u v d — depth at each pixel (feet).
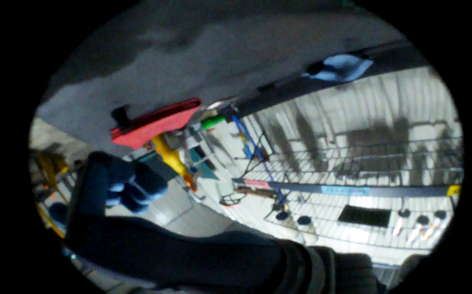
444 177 0.796
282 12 0.196
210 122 1.574
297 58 0.661
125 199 0.221
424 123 0.865
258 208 4.982
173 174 7.581
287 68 0.857
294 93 1.604
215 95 0.980
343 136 1.746
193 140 1.625
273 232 5.741
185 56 0.308
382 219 1.313
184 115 0.912
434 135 0.808
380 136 1.376
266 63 0.627
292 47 0.471
